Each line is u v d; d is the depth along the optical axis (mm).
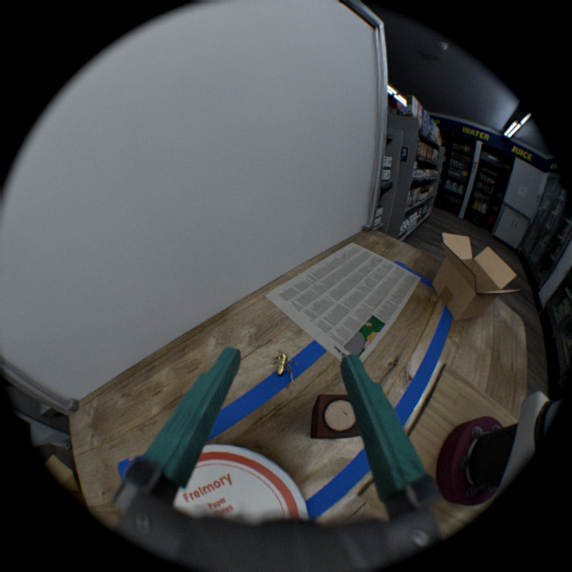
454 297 378
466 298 331
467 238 406
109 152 140
